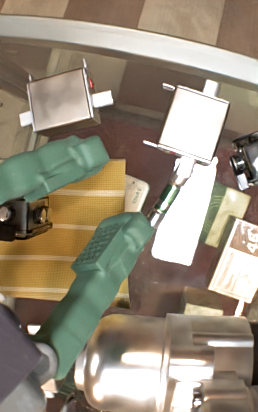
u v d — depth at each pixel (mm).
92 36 319
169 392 197
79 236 300
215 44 1169
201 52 286
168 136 259
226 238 491
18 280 311
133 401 215
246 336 222
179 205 766
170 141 259
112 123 772
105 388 217
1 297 94
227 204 736
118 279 172
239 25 1150
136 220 179
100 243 177
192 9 1168
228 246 482
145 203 776
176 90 255
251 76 282
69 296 162
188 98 255
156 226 283
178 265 776
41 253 306
